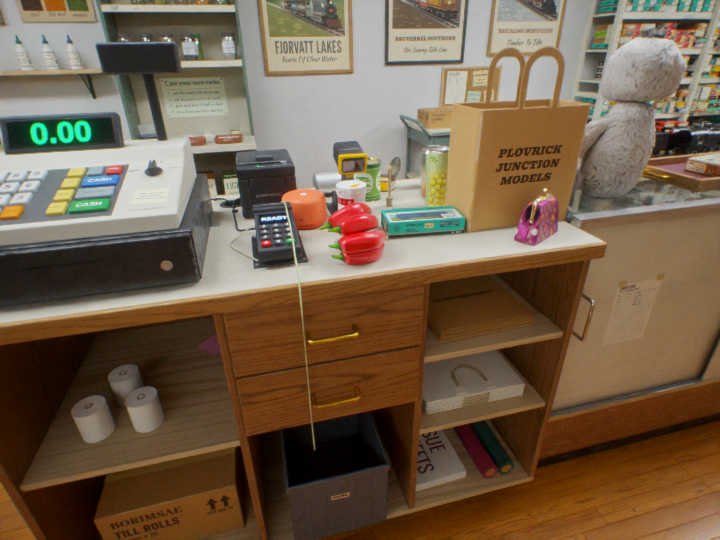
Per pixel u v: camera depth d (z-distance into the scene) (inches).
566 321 41.31
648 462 58.09
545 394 46.15
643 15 109.74
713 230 44.99
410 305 34.30
